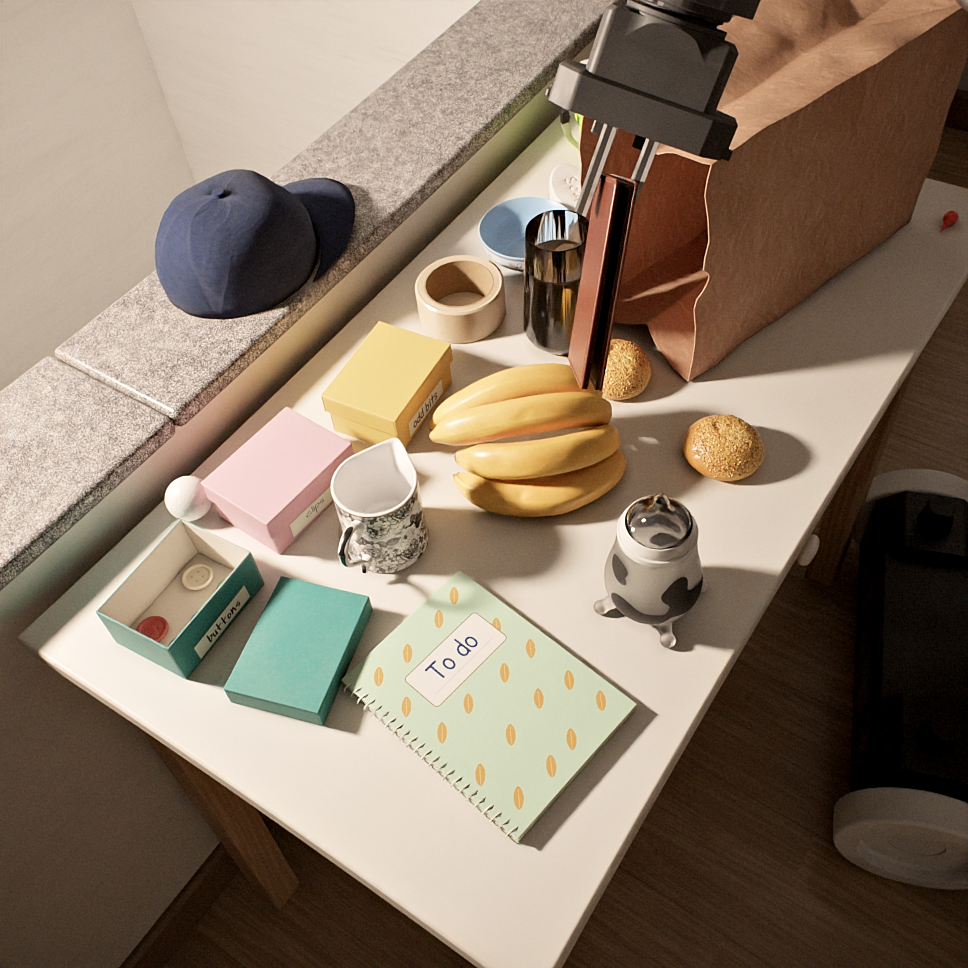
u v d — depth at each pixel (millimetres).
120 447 1007
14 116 2035
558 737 847
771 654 1712
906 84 1021
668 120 670
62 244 2232
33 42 2011
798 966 1433
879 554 1599
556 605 935
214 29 2056
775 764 1600
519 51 1388
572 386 994
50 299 2263
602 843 804
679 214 1190
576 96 674
